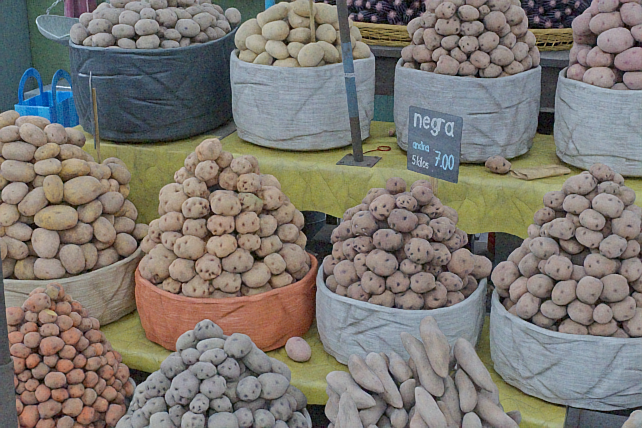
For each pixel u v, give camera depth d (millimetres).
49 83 6909
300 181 3162
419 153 2846
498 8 3024
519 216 2968
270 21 3212
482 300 2763
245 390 2363
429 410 2143
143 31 3229
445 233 2676
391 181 2745
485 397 2241
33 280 2844
